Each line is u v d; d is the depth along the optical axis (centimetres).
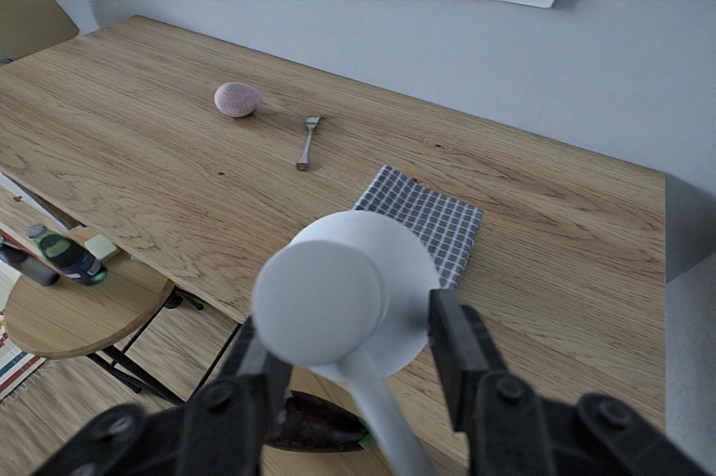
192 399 6.9
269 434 8.4
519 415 6.5
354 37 63.5
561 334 36.2
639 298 38.9
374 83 68.5
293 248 7.7
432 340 10.7
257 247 43.0
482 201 48.4
